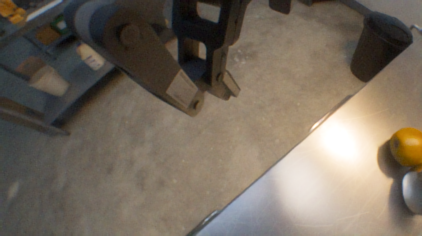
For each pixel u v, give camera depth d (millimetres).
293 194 212
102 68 789
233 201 193
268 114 1227
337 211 213
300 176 224
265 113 1226
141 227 685
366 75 1445
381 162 255
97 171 695
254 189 204
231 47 1435
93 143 754
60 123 652
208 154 1020
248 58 1411
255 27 1613
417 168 204
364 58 1308
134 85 1065
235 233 176
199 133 1061
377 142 268
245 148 1094
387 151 265
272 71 1396
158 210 777
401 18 1799
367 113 287
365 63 1335
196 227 237
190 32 54
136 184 789
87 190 605
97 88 931
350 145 256
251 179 1021
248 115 1193
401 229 215
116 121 898
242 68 1354
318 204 213
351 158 248
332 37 1754
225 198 936
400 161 229
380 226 213
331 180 229
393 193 237
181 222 796
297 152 236
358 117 280
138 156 868
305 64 1497
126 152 844
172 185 874
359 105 291
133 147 878
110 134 841
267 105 1256
